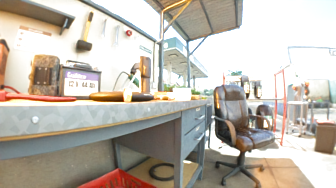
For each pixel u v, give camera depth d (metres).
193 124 0.731
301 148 1.099
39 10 0.295
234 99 1.326
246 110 1.272
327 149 0.682
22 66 0.322
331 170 0.393
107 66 0.824
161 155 0.609
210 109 1.753
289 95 2.655
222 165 1.266
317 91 4.494
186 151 0.626
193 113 0.729
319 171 0.505
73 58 0.586
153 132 0.640
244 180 0.889
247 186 0.789
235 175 1.009
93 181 0.515
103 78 0.796
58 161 0.477
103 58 0.788
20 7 0.212
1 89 0.194
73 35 0.565
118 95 0.283
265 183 0.746
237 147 0.851
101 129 0.208
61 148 0.135
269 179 0.779
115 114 0.191
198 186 0.931
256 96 1.843
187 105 0.496
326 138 0.734
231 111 1.283
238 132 1.163
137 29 1.063
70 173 0.525
